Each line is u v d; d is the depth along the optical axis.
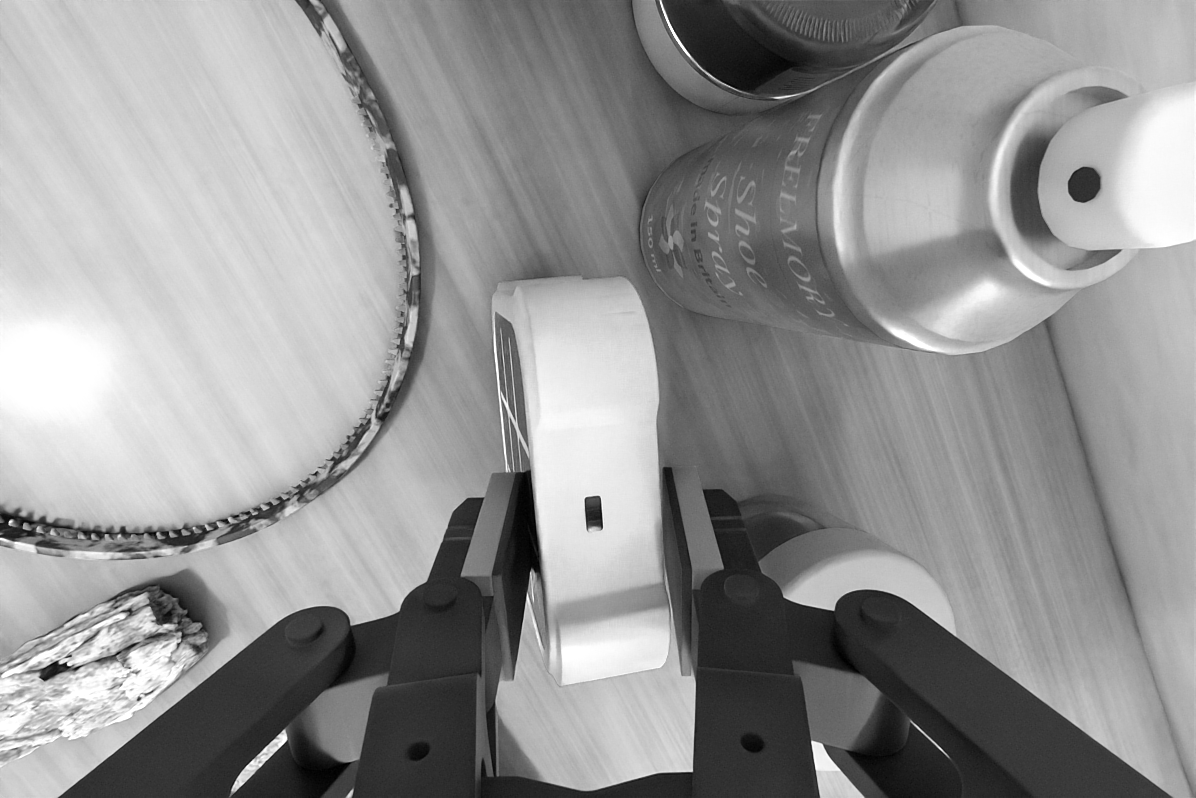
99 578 0.174
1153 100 0.071
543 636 0.133
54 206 0.159
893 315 0.099
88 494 0.170
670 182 0.170
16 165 0.156
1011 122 0.081
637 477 0.119
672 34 0.163
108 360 0.166
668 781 0.073
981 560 0.236
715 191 0.137
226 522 0.177
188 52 0.160
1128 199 0.072
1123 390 0.217
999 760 0.072
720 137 0.159
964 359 0.221
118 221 0.162
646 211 0.184
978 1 0.199
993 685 0.081
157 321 0.167
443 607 0.097
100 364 0.166
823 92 0.112
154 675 0.164
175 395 0.171
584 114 0.182
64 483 0.169
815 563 0.161
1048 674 0.251
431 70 0.172
